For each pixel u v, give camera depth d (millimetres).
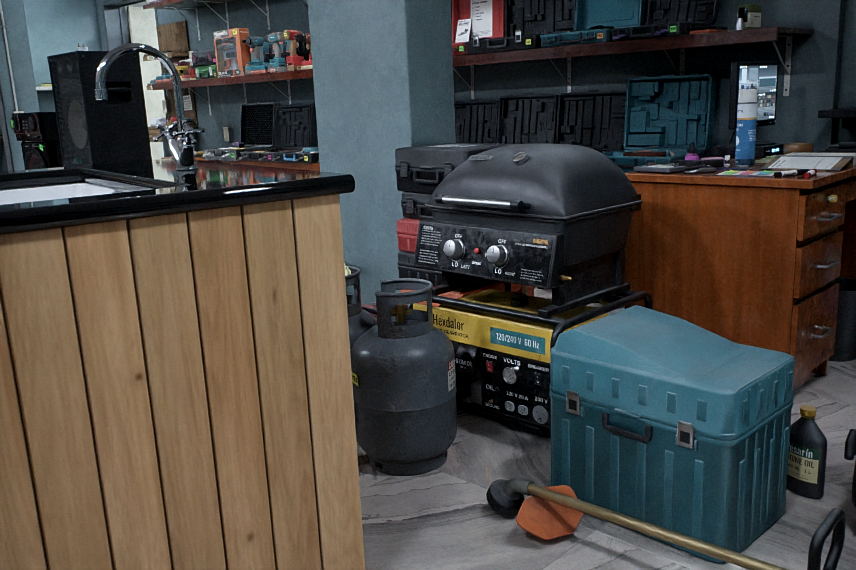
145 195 1268
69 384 1244
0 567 1226
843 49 3441
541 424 2328
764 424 1812
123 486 1321
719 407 1709
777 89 3603
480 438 2510
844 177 2622
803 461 2048
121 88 4261
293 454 1507
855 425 2482
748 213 2582
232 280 1377
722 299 2701
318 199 1452
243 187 1352
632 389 1859
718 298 2710
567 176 2280
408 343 2202
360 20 3158
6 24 5908
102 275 1247
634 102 4056
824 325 2739
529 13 4402
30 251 1180
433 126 3170
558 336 2024
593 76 4236
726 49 3726
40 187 1932
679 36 3458
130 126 4319
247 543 1478
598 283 2453
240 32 5739
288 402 1482
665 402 1802
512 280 2297
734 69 3141
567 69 4334
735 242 2631
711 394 1715
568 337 1994
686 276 2776
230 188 1340
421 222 2575
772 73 3324
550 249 2208
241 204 1354
